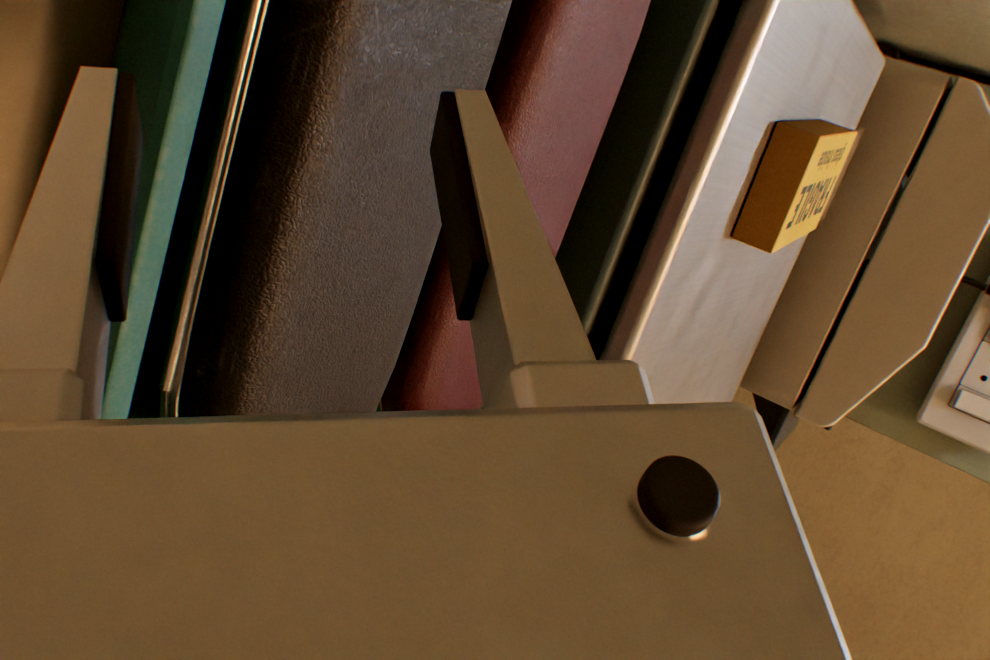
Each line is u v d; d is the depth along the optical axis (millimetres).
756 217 373
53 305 92
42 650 54
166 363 185
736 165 339
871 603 1767
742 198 371
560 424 70
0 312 91
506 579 62
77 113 110
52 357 89
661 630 62
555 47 232
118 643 55
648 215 335
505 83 232
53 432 62
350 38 164
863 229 569
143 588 57
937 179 546
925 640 1728
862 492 1751
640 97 312
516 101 233
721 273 399
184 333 184
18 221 175
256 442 64
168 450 63
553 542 64
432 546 62
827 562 1797
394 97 181
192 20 152
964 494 1668
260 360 183
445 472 66
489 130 123
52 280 94
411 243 211
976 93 532
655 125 311
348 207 184
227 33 169
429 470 66
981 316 861
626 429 71
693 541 66
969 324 867
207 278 179
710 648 62
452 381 265
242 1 166
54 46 166
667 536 66
